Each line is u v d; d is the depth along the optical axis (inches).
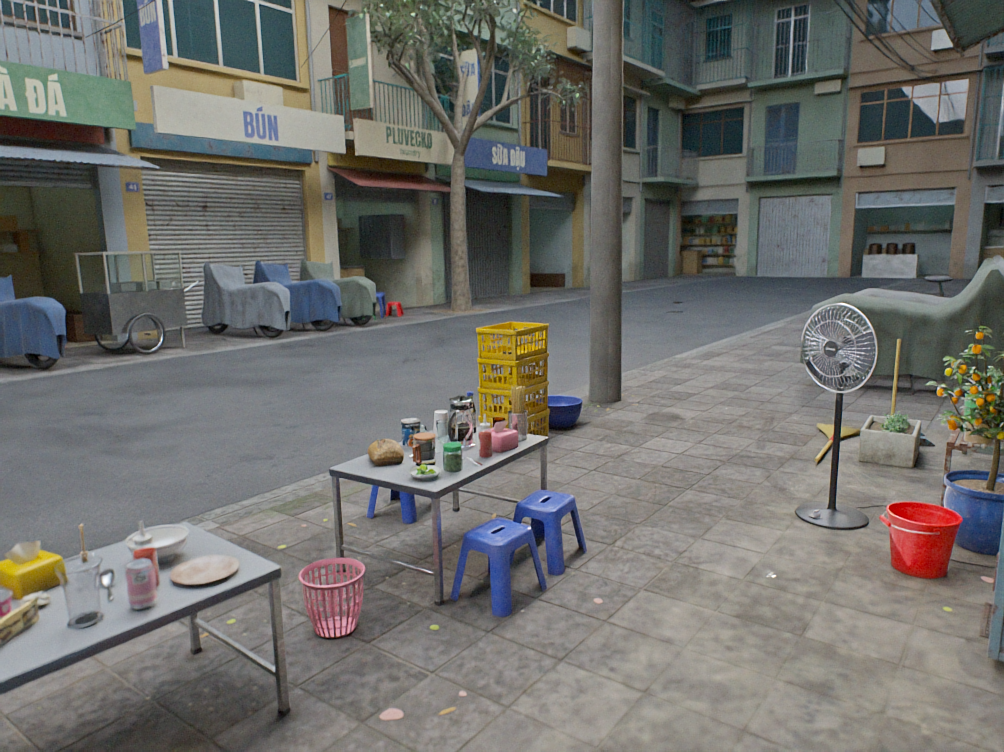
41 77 344.69
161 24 369.73
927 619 101.11
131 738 79.77
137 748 78.15
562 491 155.70
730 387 260.49
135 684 89.73
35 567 74.89
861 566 117.69
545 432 198.14
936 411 219.56
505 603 104.17
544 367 194.68
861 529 132.58
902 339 239.34
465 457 120.08
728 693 85.54
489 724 81.09
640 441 193.23
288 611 106.81
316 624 98.54
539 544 128.71
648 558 122.22
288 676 90.68
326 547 129.15
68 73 353.86
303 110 465.69
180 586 76.24
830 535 130.23
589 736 78.68
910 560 113.43
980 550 121.08
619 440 194.51
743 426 206.54
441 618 103.96
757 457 177.06
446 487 105.85
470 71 575.60
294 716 82.95
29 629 68.16
